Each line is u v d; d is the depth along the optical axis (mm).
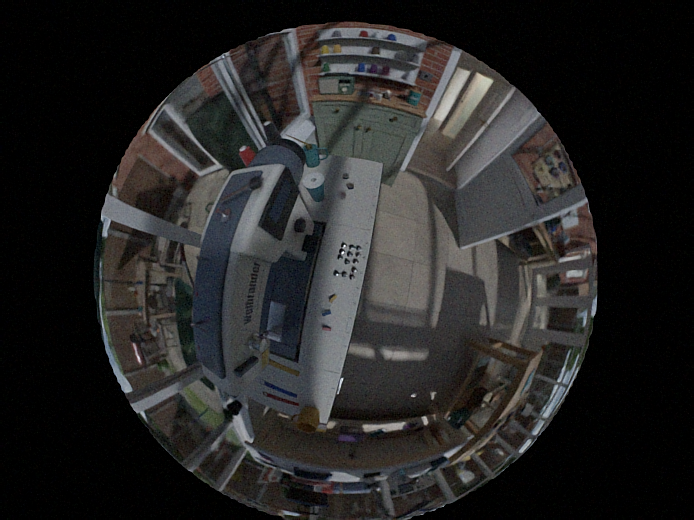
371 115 500
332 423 829
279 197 174
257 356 219
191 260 1171
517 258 1216
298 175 223
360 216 424
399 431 807
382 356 1110
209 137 343
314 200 406
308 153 364
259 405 692
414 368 1096
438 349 1112
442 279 1173
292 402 364
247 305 183
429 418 819
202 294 128
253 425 516
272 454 276
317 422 298
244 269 165
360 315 1143
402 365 1101
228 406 416
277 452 321
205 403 933
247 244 147
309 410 338
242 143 624
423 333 1129
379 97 356
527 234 914
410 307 1150
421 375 1087
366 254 414
